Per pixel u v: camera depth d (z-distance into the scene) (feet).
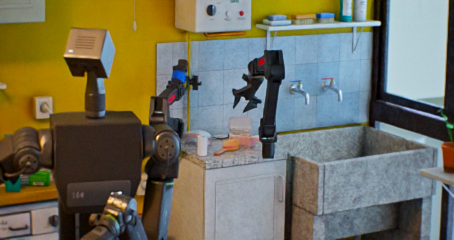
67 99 15.318
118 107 15.791
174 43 16.129
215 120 16.731
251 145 16.000
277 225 15.854
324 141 17.830
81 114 9.931
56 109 15.246
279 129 17.439
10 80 14.797
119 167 9.691
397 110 17.734
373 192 16.072
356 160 15.802
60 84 15.225
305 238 15.850
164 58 16.072
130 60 15.789
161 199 9.870
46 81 15.099
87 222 10.328
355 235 16.961
